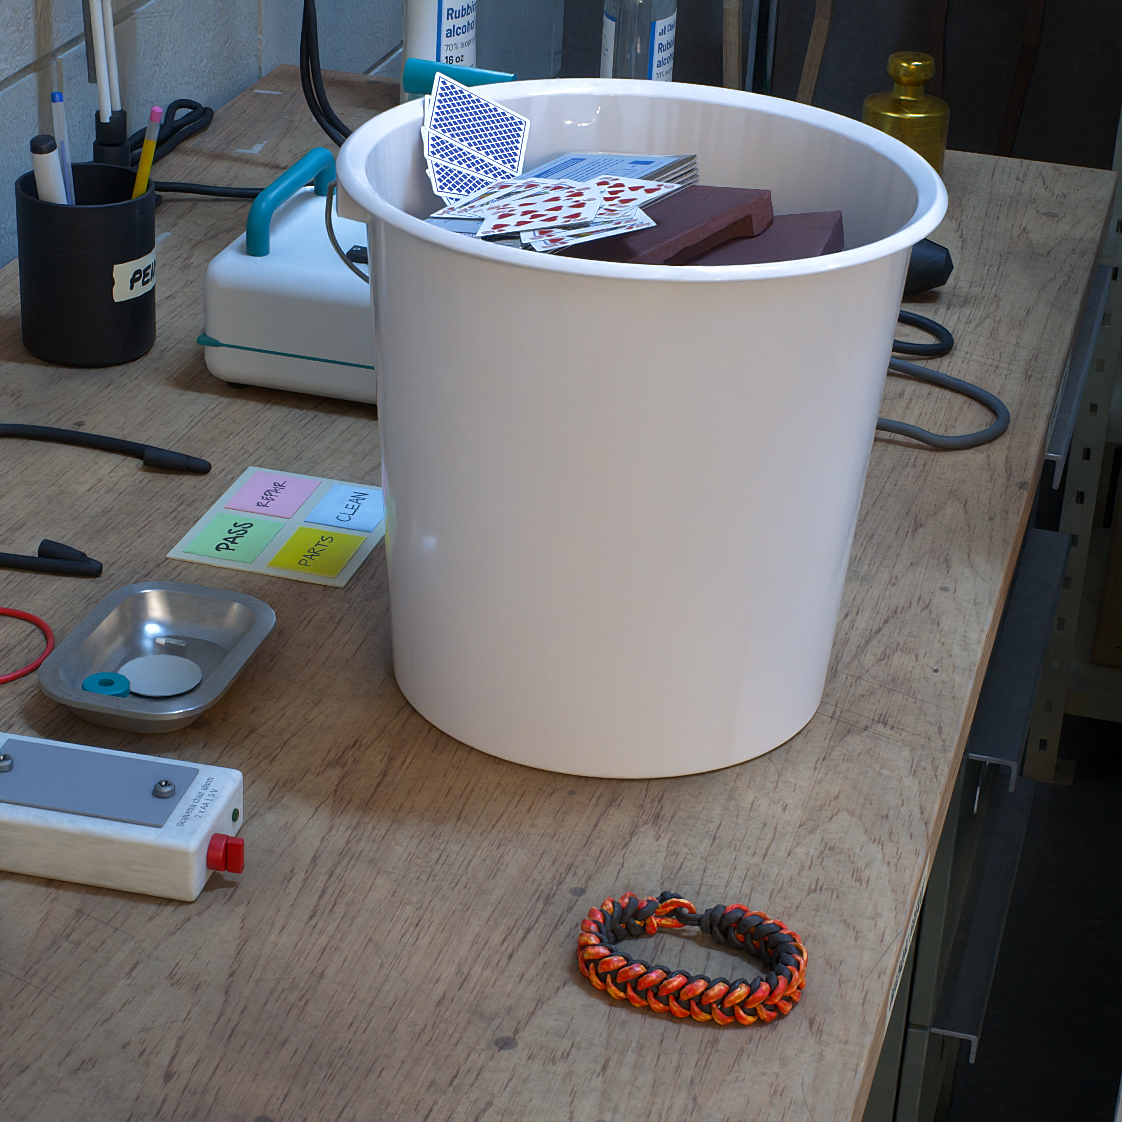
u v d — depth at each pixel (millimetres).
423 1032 1089
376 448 1596
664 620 1228
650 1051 1085
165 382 1668
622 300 1145
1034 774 3070
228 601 1368
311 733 1296
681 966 1139
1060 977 2727
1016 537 1544
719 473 1194
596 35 3346
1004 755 1875
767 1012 1101
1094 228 2020
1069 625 2982
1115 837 2972
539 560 1218
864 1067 1086
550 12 3276
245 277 1620
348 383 1628
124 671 1331
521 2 3139
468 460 1213
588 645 1234
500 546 1224
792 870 1210
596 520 1201
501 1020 1099
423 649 1291
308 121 2155
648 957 1144
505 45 3101
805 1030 1103
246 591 1424
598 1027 1098
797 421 1199
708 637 1239
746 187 1369
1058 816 3006
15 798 1170
